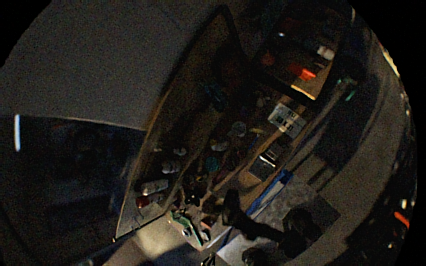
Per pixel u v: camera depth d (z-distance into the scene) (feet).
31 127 5.812
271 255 2.437
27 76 0.237
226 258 3.010
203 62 1.272
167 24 0.753
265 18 1.115
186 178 3.105
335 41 1.109
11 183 2.315
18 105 0.273
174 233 7.449
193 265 6.977
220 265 6.055
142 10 0.526
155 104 1.328
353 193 2.984
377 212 2.123
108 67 0.708
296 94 2.070
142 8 0.511
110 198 11.552
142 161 1.606
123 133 9.390
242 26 1.304
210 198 2.993
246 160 2.540
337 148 3.335
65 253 4.688
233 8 0.954
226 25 1.038
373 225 1.900
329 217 1.814
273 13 1.077
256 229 1.099
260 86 2.252
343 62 1.725
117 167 10.189
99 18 0.378
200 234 3.207
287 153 2.143
